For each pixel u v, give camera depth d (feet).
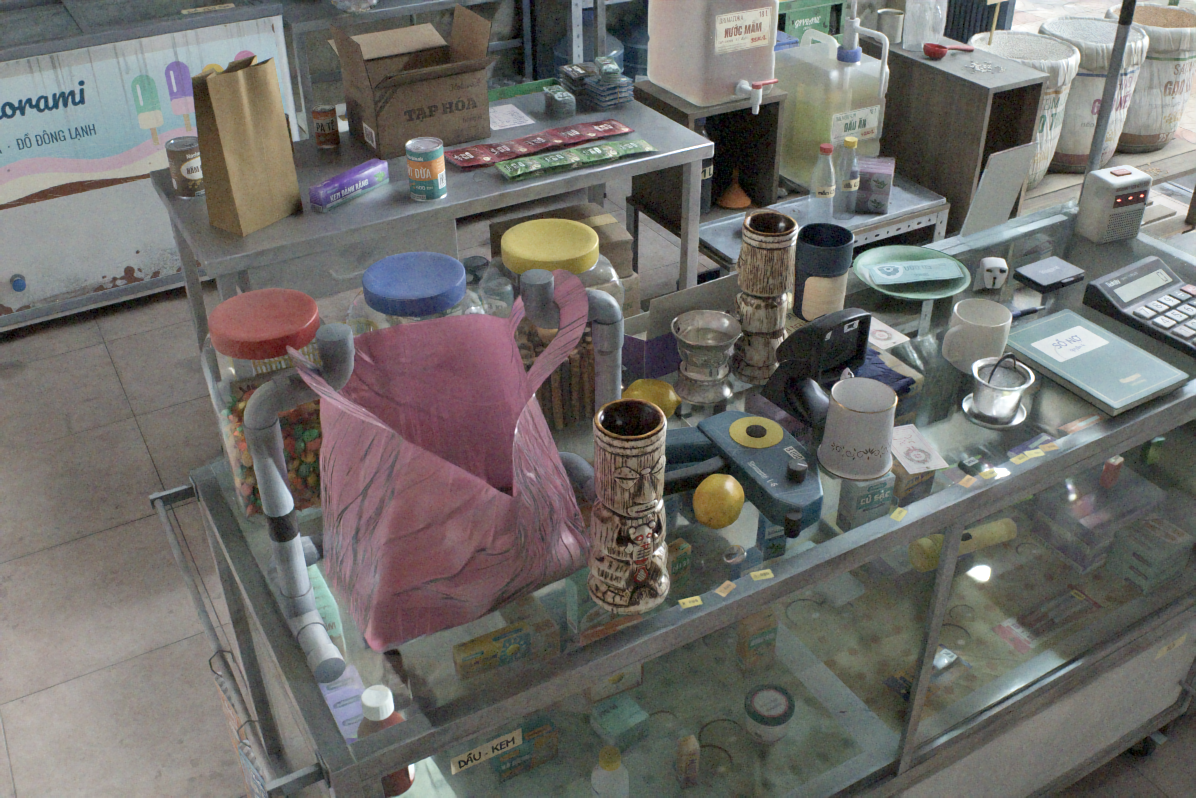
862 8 16.888
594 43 12.720
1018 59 10.483
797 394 4.573
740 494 3.971
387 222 7.439
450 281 4.036
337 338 3.143
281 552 3.406
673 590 4.899
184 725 7.106
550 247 4.256
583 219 9.337
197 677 7.441
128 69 10.311
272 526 3.350
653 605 3.662
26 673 7.464
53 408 10.093
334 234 7.288
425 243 7.705
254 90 6.964
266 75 6.972
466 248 12.647
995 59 10.379
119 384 10.411
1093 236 5.836
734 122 10.284
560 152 8.193
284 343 3.750
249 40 10.742
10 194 10.306
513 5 14.067
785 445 4.209
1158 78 11.710
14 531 8.681
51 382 10.452
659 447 3.378
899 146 10.904
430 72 7.915
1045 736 5.751
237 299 3.946
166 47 10.390
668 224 9.907
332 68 13.300
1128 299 5.212
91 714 7.176
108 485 9.156
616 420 3.490
